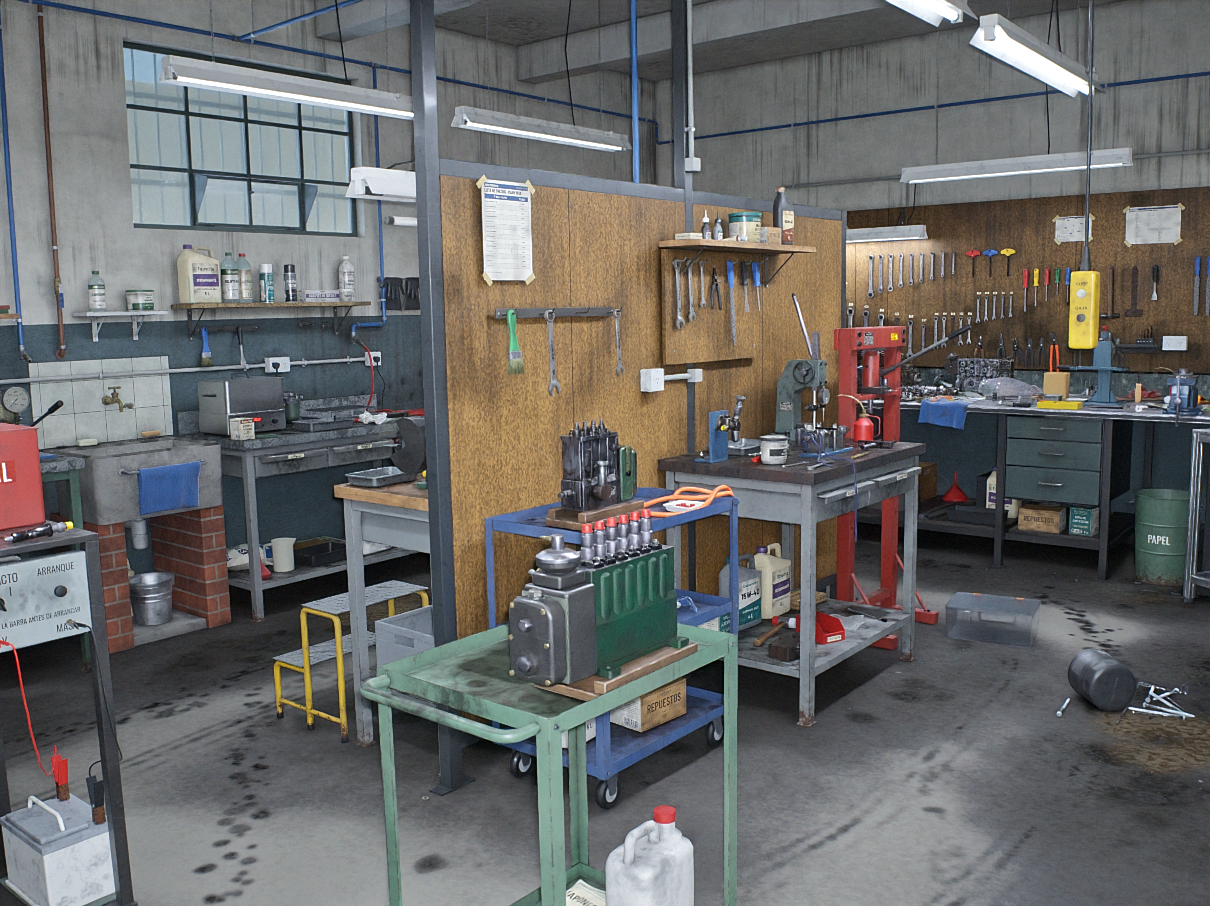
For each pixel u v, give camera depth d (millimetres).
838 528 4620
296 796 3234
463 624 3254
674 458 3990
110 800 2367
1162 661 4280
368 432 5530
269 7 5560
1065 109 6317
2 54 4504
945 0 3021
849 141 7221
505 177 3262
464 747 3592
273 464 5124
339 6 4844
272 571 5367
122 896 2400
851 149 7219
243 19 5448
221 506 5017
